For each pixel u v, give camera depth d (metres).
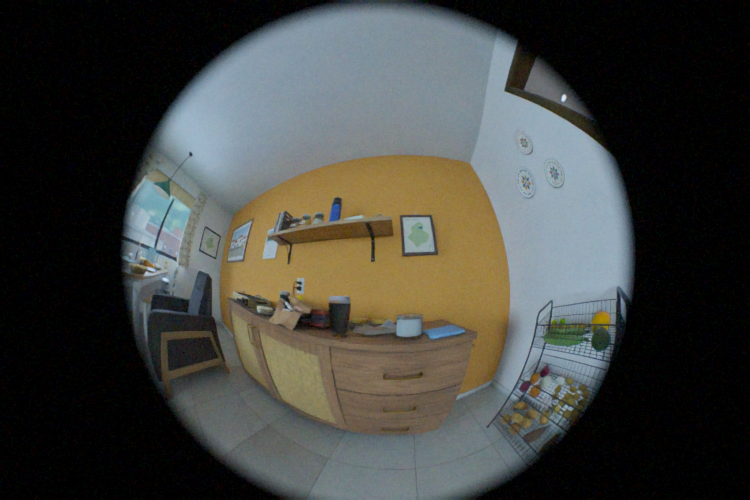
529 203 0.421
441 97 0.391
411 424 0.250
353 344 0.415
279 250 1.120
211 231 0.993
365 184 1.168
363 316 0.889
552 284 0.224
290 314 0.501
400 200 1.077
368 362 0.402
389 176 1.163
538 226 0.373
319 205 1.176
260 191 1.439
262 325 0.481
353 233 0.965
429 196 1.058
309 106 0.485
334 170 1.294
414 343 0.401
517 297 0.636
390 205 1.075
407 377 0.367
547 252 0.297
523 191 0.444
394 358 0.397
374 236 1.005
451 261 0.905
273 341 0.461
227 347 0.570
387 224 0.851
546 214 0.254
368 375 0.386
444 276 0.887
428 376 0.355
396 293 0.903
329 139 0.985
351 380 0.383
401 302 0.883
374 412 0.314
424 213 1.022
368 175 1.198
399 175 1.154
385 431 0.221
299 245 1.095
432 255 0.935
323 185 1.247
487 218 0.945
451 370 0.346
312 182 1.295
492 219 0.935
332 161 1.301
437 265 0.913
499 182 0.737
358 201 1.124
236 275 1.178
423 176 1.124
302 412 0.295
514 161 0.399
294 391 0.367
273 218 1.257
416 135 0.959
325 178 1.276
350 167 1.270
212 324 0.314
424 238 0.962
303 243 1.093
